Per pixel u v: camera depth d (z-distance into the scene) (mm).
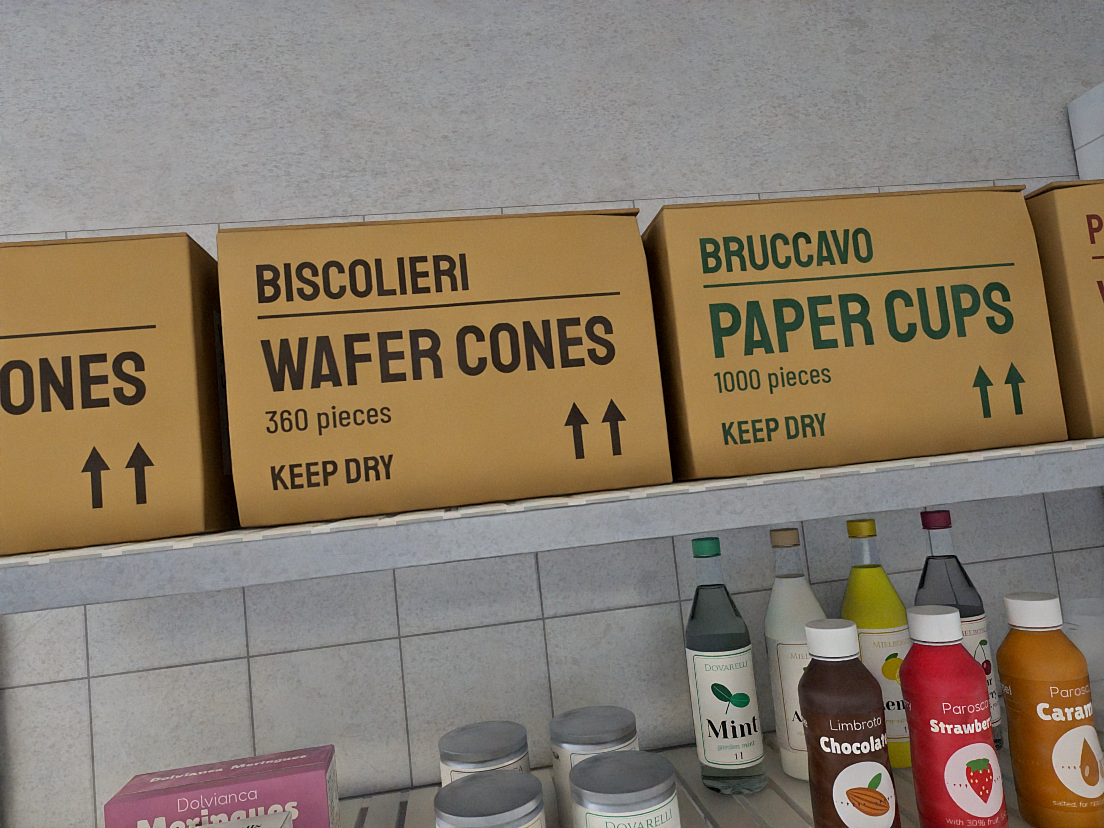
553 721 842
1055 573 1132
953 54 1197
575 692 1027
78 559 538
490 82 1096
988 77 1200
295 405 622
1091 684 1109
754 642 1064
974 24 1207
